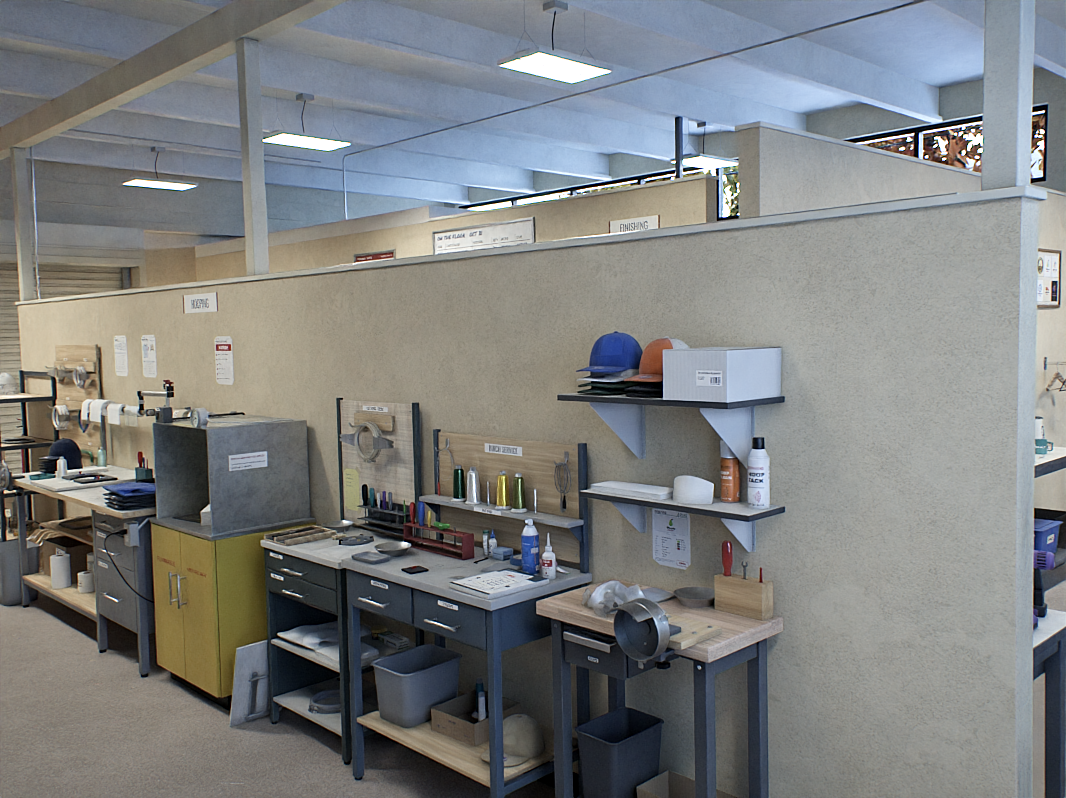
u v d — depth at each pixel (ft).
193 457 16.773
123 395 21.831
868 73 25.642
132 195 35.372
